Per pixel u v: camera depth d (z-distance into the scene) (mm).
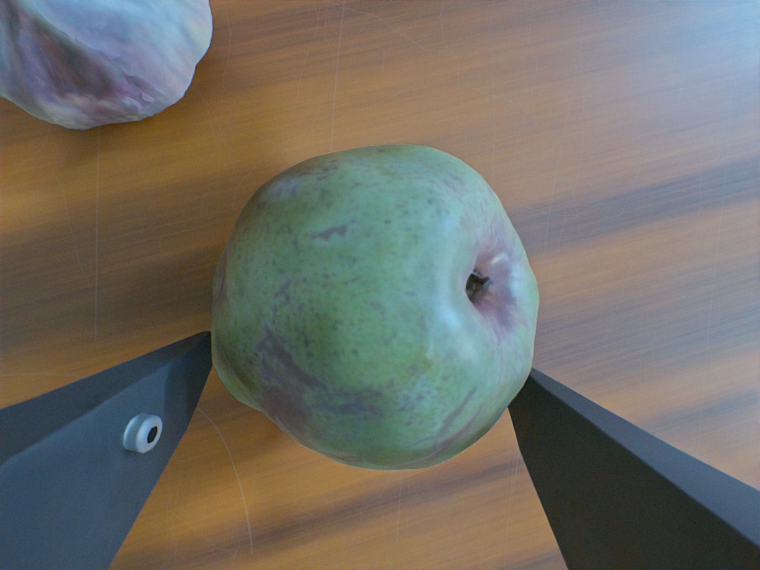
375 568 142
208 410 129
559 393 81
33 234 116
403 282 61
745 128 141
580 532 71
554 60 130
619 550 63
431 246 62
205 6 98
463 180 72
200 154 120
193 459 130
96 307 121
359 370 62
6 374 120
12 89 85
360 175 66
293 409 72
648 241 141
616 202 138
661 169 139
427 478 141
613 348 144
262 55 119
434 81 126
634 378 147
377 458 72
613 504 64
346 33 121
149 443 65
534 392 86
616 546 63
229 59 118
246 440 131
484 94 128
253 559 136
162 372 71
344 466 136
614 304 142
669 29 134
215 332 87
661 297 145
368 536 141
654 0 132
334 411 66
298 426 74
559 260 138
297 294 63
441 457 81
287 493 135
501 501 146
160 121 117
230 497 133
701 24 135
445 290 63
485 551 147
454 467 142
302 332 64
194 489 131
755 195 145
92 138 116
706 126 139
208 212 122
